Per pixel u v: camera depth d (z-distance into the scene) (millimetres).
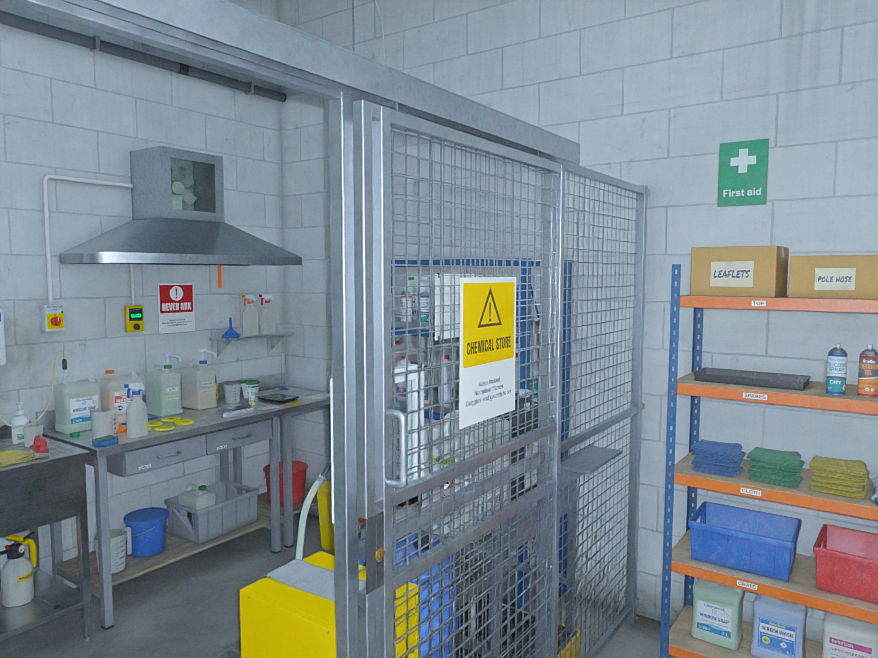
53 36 3254
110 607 3125
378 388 1447
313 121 4334
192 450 3450
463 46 3625
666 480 2729
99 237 3479
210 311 4135
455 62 3662
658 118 3040
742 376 2801
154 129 3768
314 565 1884
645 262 3048
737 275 2580
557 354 2183
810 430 2763
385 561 1475
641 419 3113
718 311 2944
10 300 3200
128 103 3636
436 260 3217
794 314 2769
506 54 3474
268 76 1220
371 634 1447
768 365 2840
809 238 2718
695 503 3056
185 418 3623
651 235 3095
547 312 2134
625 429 3233
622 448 3023
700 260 2662
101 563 3091
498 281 1843
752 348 2873
